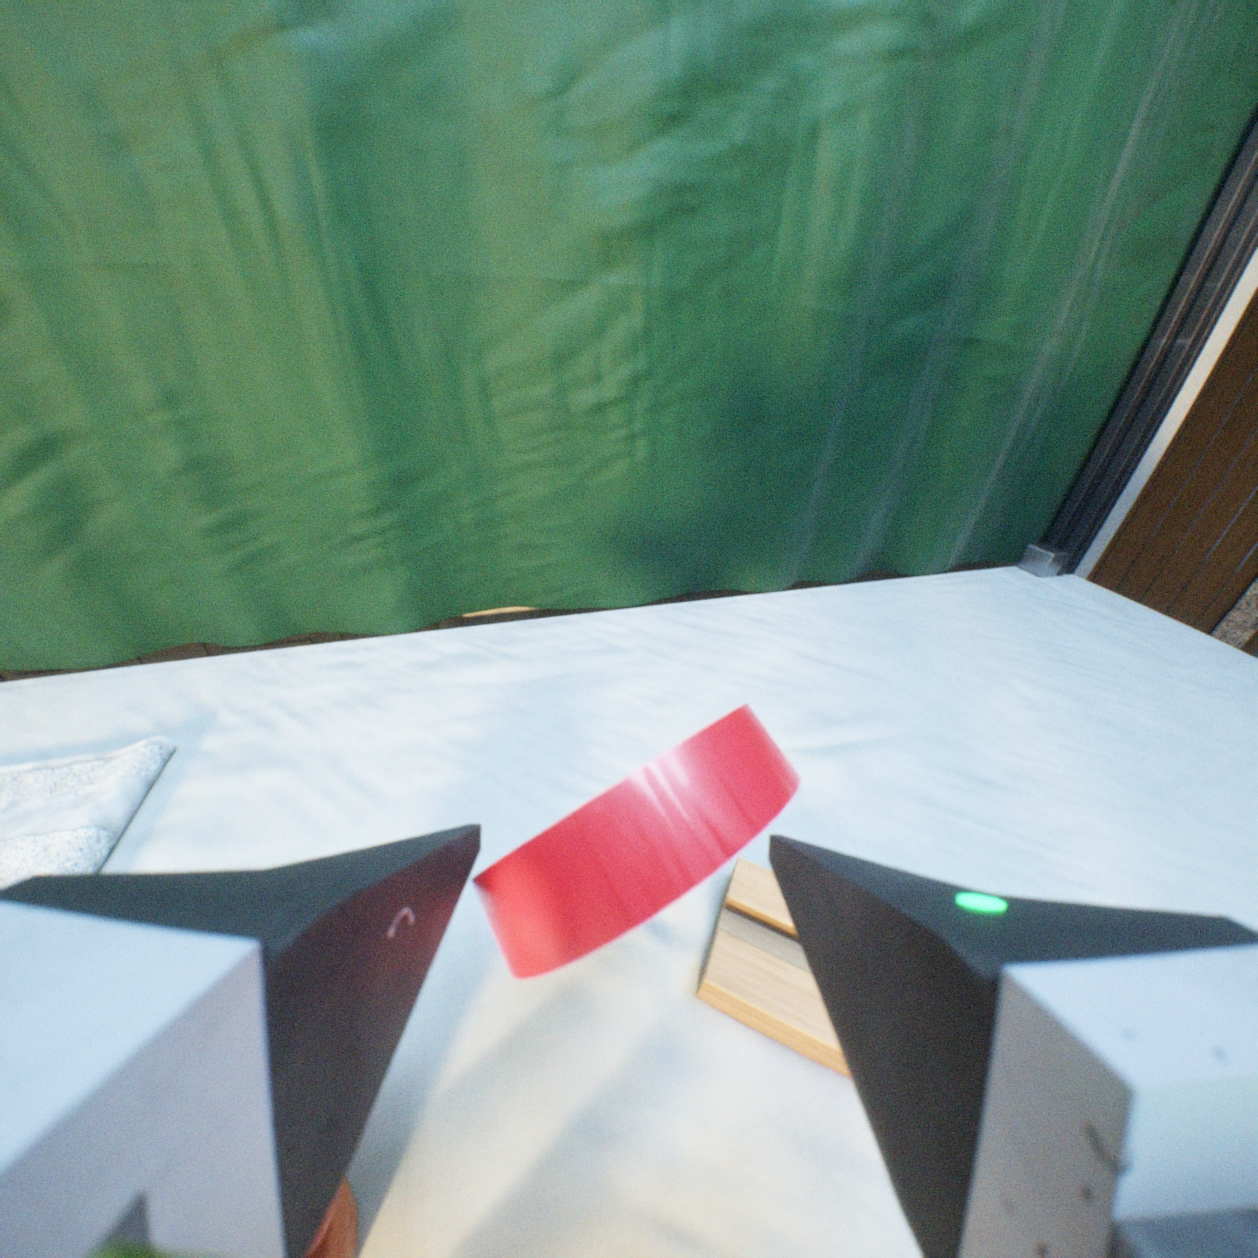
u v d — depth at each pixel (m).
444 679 0.326
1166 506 1.679
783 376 0.364
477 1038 0.154
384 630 0.368
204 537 0.294
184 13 0.170
